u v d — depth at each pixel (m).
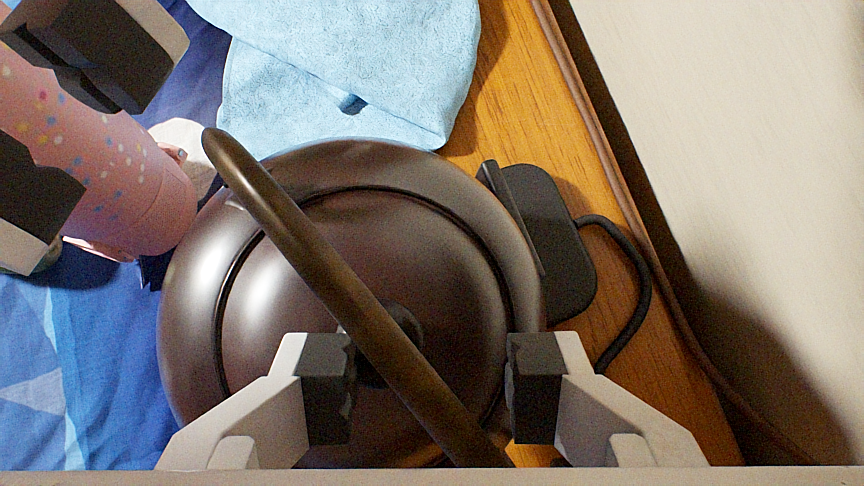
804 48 0.188
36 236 0.078
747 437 0.324
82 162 0.242
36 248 0.078
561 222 0.312
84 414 0.322
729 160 0.253
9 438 0.324
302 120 0.354
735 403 0.270
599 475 0.076
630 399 0.101
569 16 0.390
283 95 0.357
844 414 0.229
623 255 0.320
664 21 0.270
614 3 0.316
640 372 0.304
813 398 0.247
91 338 0.334
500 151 0.342
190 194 0.335
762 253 0.250
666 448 0.090
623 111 0.351
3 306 0.344
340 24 0.344
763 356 0.278
